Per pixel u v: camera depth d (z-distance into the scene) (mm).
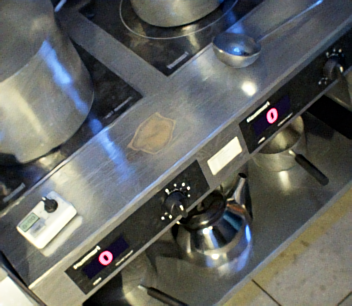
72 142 1287
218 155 1249
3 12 1231
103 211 1172
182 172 1210
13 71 1138
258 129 1278
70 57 1256
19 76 1150
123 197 1178
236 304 1764
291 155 1719
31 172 1272
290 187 1724
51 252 1153
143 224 1220
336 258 1756
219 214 1594
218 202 1603
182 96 1278
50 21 1191
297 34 1286
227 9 1381
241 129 1248
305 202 1685
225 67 1290
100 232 1159
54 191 1233
